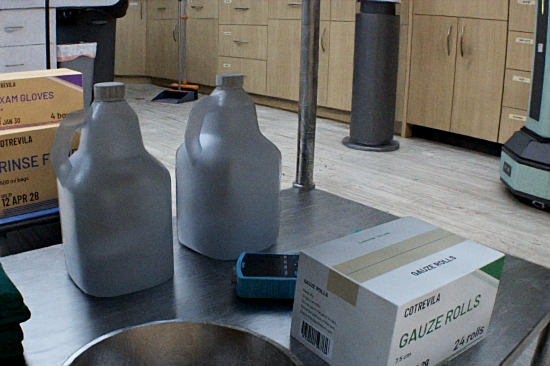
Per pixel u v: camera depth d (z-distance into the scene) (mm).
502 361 550
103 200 658
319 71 3453
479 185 2114
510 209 1821
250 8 3881
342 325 538
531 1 2239
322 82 3450
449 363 556
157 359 514
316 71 1126
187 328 523
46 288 715
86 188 655
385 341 484
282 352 477
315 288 574
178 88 4225
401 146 2787
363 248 594
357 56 2628
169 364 516
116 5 3807
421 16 2767
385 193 1998
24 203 1287
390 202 1896
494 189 2061
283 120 3432
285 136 2957
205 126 831
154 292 722
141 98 4286
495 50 2455
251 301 706
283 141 2834
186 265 809
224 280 764
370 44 2553
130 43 5199
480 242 1531
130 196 677
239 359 508
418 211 1804
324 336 567
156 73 5114
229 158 786
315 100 1145
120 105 694
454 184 2123
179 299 706
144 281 720
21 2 2737
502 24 2393
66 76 1309
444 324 526
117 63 5272
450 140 2851
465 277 523
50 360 552
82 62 3136
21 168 1262
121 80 5368
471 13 2520
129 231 688
